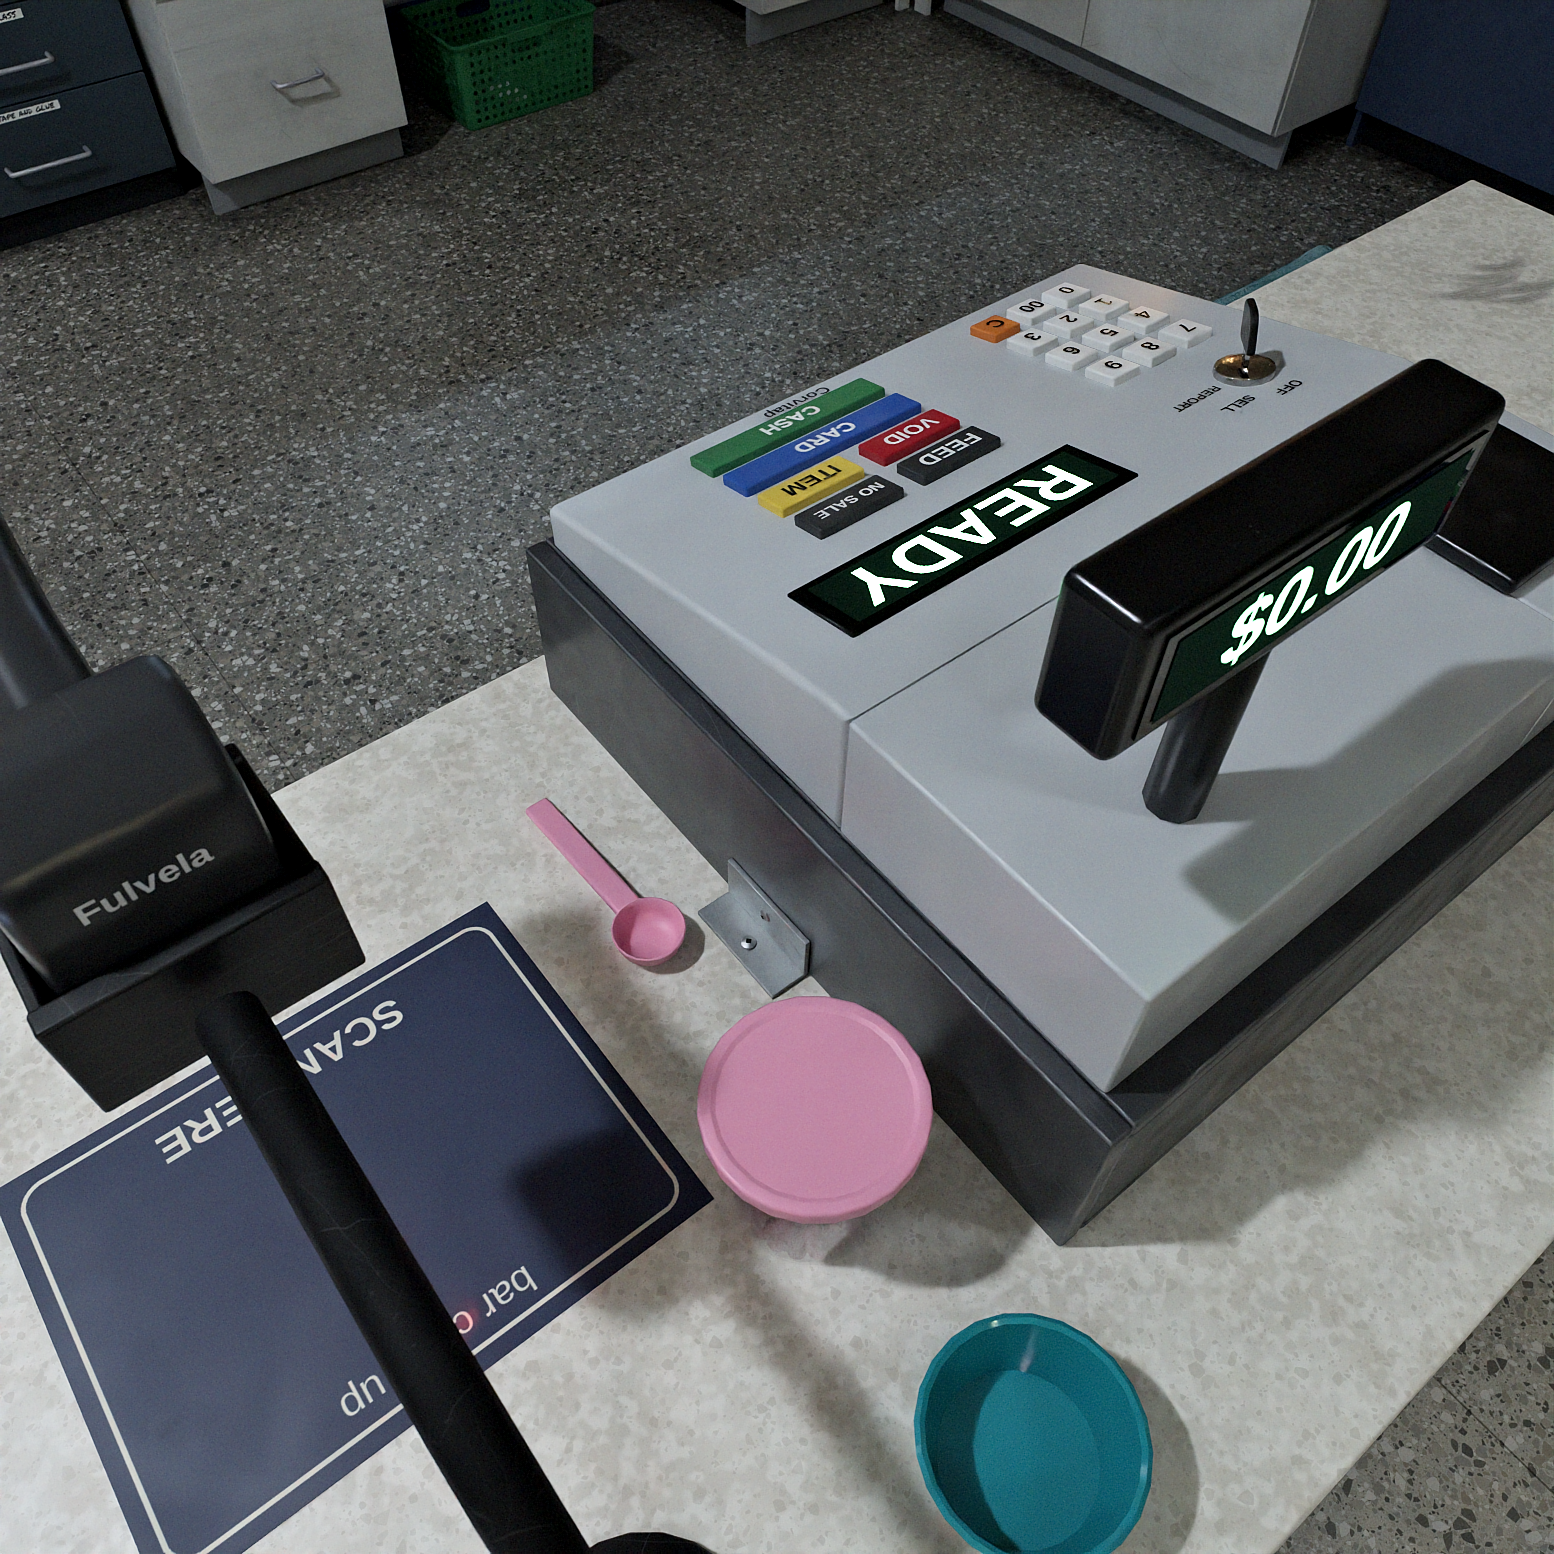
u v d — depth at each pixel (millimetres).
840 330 2599
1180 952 424
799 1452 488
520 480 2291
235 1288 523
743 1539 470
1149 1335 516
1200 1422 496
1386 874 530
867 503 587
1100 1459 481
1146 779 459
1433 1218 547
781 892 594
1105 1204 542
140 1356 507
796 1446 489
